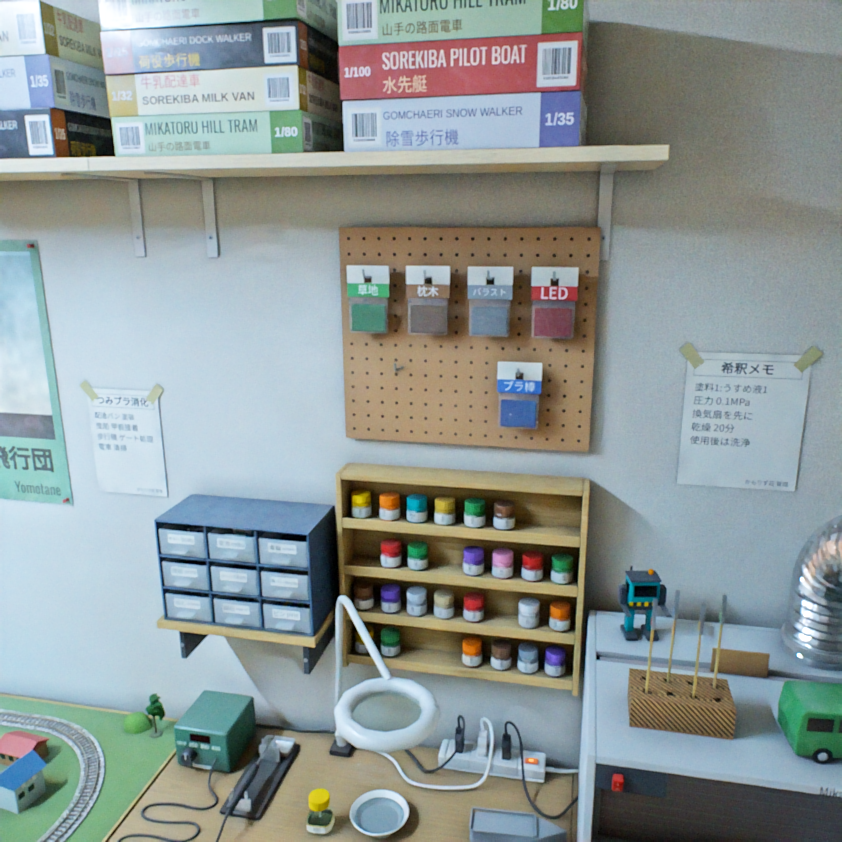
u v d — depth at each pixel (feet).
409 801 4.360
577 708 4.557
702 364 3.880
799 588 3.690
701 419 3.952
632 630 3.974
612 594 4.319
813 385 3.800
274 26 3.245
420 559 4.343
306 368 4.360
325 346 4.300
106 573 5.047
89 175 3.860
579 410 4.032
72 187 4.378
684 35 3.524
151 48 3.382
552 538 4.078
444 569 4.395
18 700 5.396
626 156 3.048
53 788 4.563
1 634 5.385
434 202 3.963
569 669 4.436
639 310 3.885
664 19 3.525
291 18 3.201
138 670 5.204
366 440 4.397
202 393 4.545
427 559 4.384
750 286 3.743
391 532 4.502
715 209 3.687
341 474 4.248
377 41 3.156
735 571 4.132
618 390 4.013
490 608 4.493
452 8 3.058
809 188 3.578
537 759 4.538
